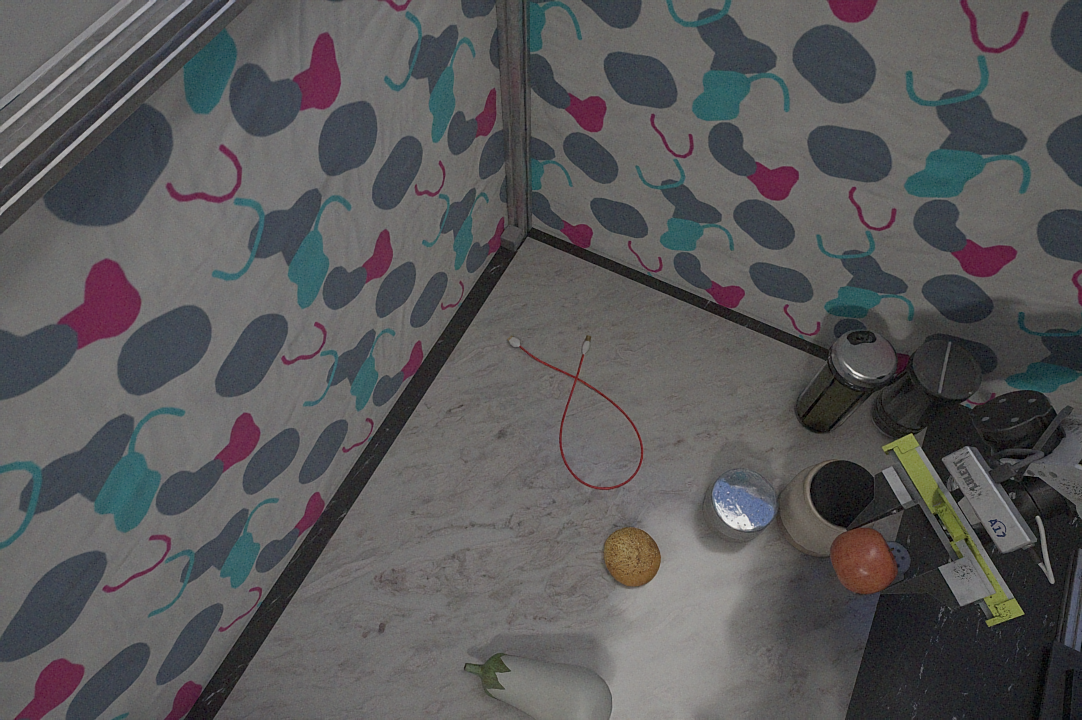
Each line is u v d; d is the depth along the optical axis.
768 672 0.890
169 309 0.555
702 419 1.047
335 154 0.668
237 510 0.773
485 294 1.146
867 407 1.059
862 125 0.769
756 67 0.772
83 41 0.406
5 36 0.467
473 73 0.851
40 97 0.386
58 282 0.455
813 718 0.867
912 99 0.720
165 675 0.779
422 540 0.962
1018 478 0.654
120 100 0.410
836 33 0.702
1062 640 0.896
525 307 1.134
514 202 1.133
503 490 0.995
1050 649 0.886
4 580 0.517
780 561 0.953
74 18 0.503
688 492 0.996
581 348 1.101
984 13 0.627
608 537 0.949
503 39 0.866
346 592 0.930
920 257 0.877
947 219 0.815
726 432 1.038
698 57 0.796
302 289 0.711
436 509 0.982
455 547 0.958
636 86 0.868
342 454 0.961
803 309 1.056
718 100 0.829
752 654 0.899
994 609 0.658
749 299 1.096
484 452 1.021
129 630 0.683
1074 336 0.865
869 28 0.683
